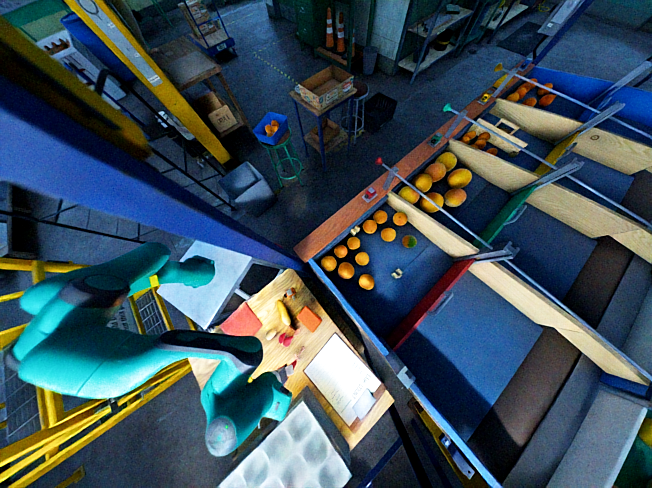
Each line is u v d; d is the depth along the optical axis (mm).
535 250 694
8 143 70
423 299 660
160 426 1275
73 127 91
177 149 2416
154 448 1226
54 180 87
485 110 970
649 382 407
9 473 481
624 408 412
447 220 807
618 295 571
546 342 558
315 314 732
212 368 704
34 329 281
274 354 709
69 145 83
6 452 402
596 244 668
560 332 530
